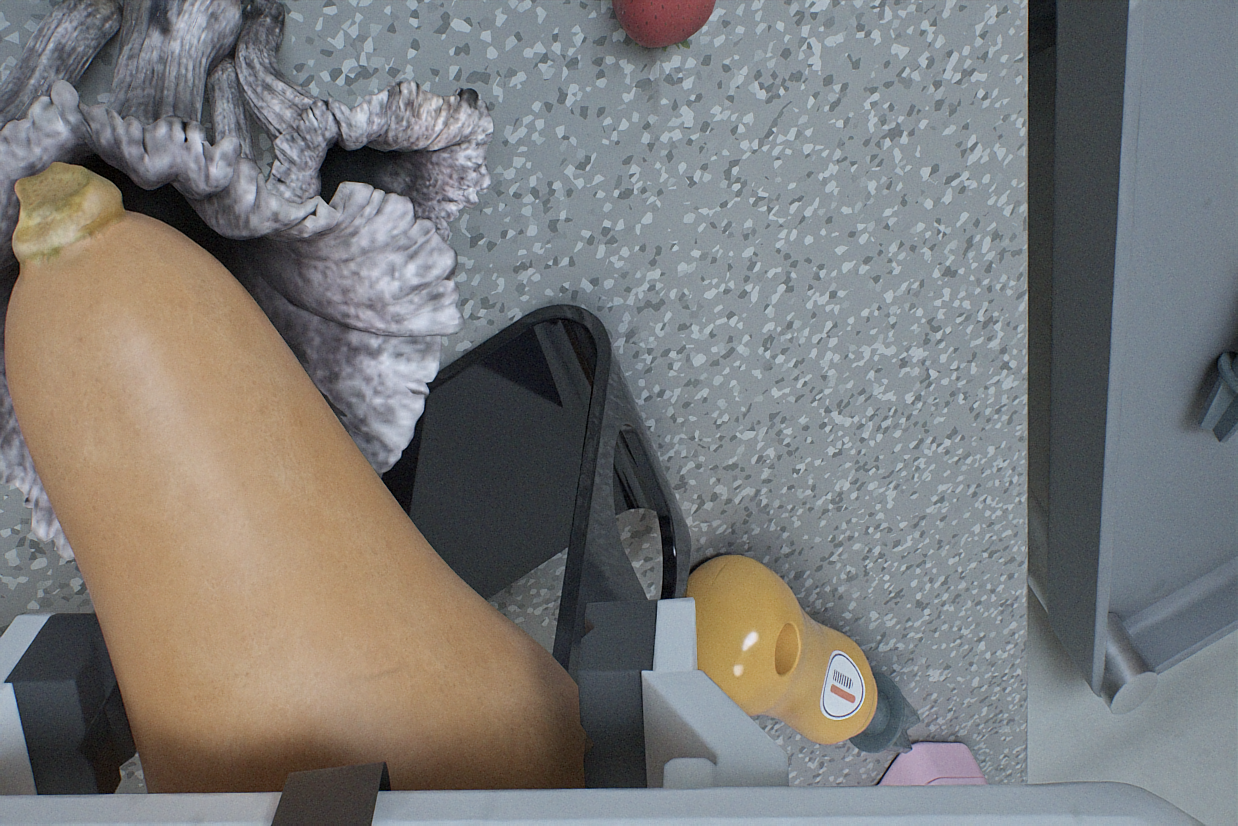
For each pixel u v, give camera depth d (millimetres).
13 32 261
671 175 339
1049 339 820
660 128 330
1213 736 669
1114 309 483
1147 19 442
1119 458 577
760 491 420
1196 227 510
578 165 327
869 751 485
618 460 379
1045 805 135
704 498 412
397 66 295
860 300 389
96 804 145
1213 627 652
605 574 315
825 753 520
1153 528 619
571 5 302
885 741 482
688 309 366
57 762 185
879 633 488
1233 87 475
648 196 340
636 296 357
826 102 344
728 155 342
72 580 340
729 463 407
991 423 444
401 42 292
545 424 364
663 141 332
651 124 328
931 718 535
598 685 175
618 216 340
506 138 315
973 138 370
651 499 387
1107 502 550
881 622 484
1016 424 449
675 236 350
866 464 431
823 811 136
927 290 397
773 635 403
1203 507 625
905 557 468
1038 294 841
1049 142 908
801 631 415
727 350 380
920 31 343
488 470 366
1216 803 651
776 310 379
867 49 340
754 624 402
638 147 330
